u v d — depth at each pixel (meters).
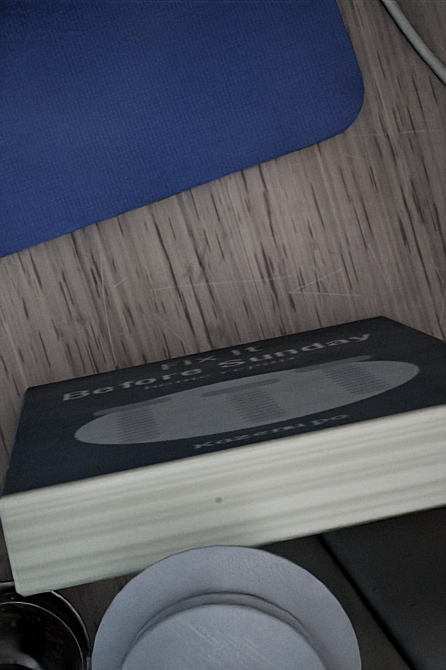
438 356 0.388
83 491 0.316
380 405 0.335
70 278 0.490
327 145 0.493
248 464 0.319
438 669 0.323
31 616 0.471
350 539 0.440
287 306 0.497
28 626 0.467
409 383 0.356
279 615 0.265
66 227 0.485
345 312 0.498
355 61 0.488
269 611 0.265
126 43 0.482
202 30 0.483
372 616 0.375
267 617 0.259
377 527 0.443
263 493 0.319
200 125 0.486
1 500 0.316
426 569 0.391
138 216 0.490
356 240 0.497
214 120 0.486
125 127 0.484
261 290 0.495
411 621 0.357
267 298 0.496
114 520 0.317
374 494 0.321
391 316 0.500
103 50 0.481
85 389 0.459
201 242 0.493
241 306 0.495
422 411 0.322
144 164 0.485
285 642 0.260
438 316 0.501
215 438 0.334
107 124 0.483
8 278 0.488
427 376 0.361
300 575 0.271
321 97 0.488
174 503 0.318
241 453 0.318
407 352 0.406
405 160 0.496
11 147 0.481
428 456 0.322
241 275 0.495
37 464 0.345
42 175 0.483
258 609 0.260
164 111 0.484
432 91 0.495
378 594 0.384
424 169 0.497
